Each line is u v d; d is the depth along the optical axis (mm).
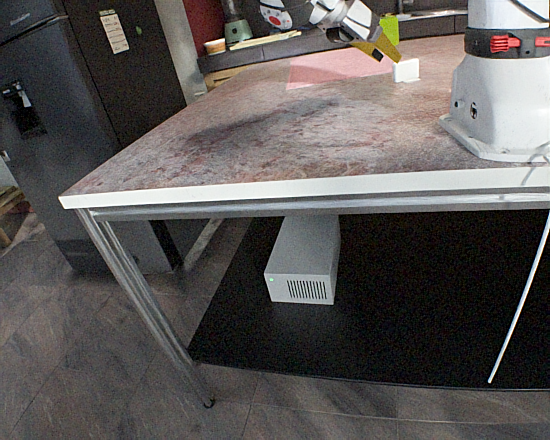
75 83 1094
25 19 974
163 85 1564
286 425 941
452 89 476
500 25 366
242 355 913
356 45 742
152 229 1462
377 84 780
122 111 1291
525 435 751
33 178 1412
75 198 576
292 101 798
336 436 885
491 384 693
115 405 1096
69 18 1020
